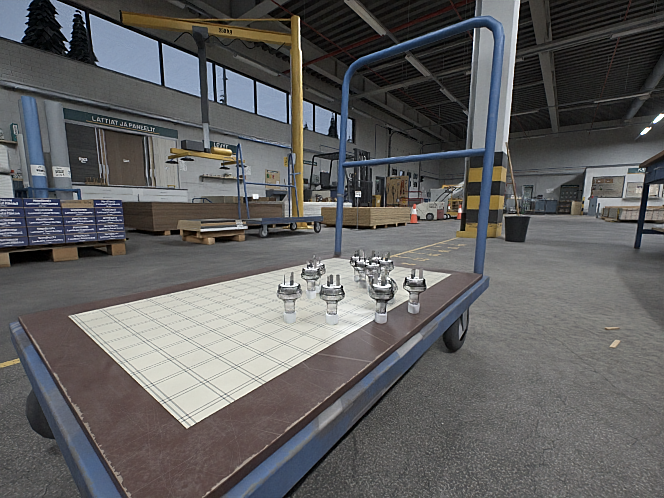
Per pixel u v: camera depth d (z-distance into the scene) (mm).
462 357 867
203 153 5165
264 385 328
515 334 1026
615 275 1925
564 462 512
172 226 4335
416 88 13397
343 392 330
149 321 504
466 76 11790
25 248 2138
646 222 8852
